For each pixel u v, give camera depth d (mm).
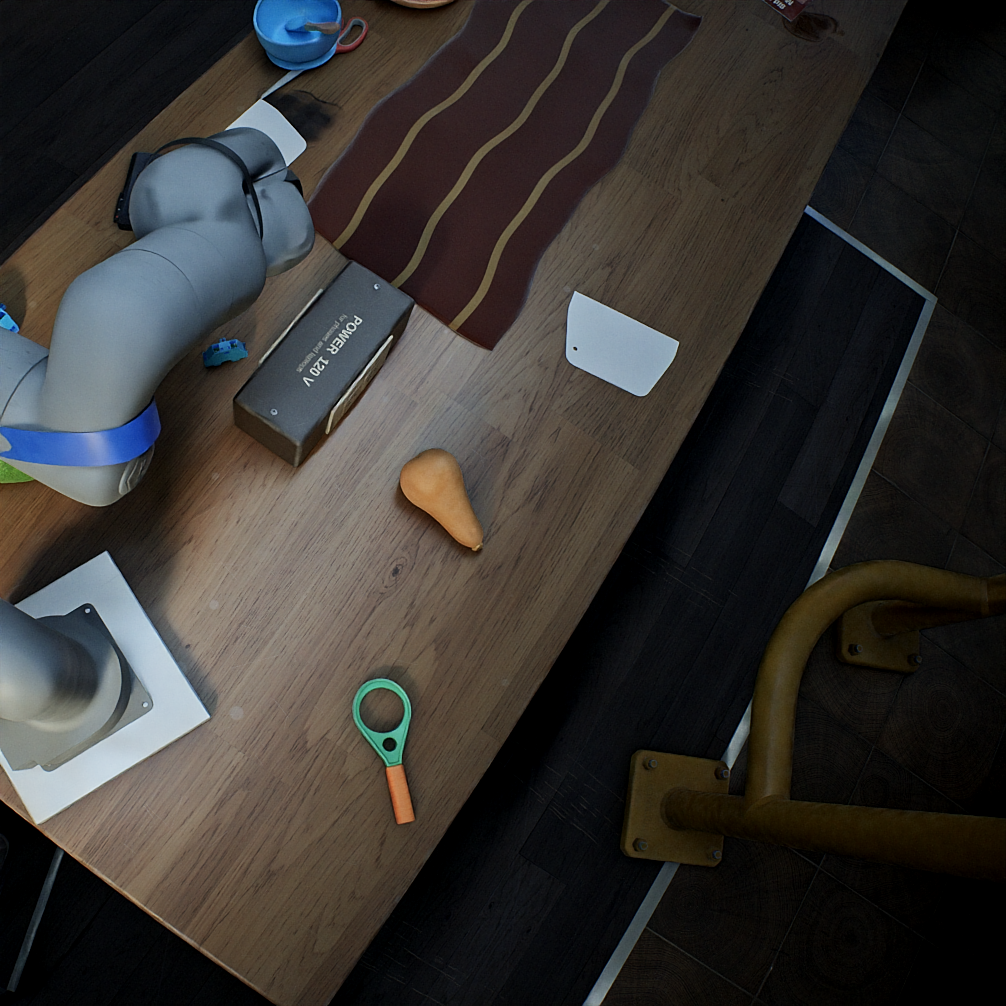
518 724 1802
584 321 1077
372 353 948
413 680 912
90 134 2186
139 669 871
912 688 1911
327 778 869
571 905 1684
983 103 2633
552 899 1684
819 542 2014
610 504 1001
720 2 1321
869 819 1127
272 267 681
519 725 1801
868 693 1897
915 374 2213
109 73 2261
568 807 1752
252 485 965
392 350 1038
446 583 951
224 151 596
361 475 982
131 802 841
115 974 1555
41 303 1012
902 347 2238
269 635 913
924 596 1578
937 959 1701
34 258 1031
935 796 1828
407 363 1034
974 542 2061
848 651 1889
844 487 2072
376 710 898
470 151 1148
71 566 914
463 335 1051
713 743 1825
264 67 1165
